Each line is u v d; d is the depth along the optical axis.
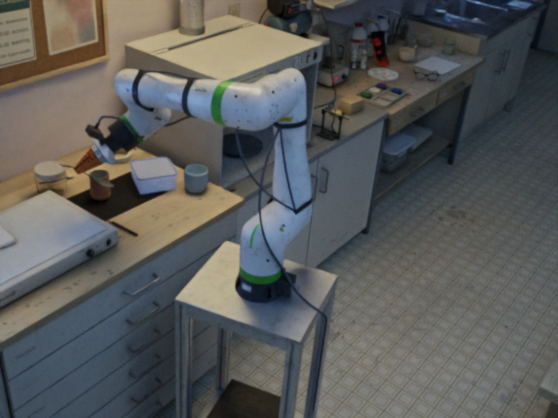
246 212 2.681
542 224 4.108
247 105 1.756
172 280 2.301
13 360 1.834
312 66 2.868
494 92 4.986
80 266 2.061
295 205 2.063
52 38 2.389
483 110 4.931
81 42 2.497
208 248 2.408
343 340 3.106
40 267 1.945
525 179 4.590
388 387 2.879
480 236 3.942
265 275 1.994
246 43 2.736
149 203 2.394
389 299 3.384
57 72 2.454
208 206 2.406
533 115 5.562
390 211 4.104
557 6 6.806
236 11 3.163
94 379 2.155
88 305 1.999
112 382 2.240
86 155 2.097
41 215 2.166
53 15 2.357
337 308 3.295
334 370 2.940
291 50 2.705
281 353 3.004
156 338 2.287
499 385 2.938
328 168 3.122
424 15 4.571
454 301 3.410
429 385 2.907
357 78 3.823
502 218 4.133
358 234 3.863
